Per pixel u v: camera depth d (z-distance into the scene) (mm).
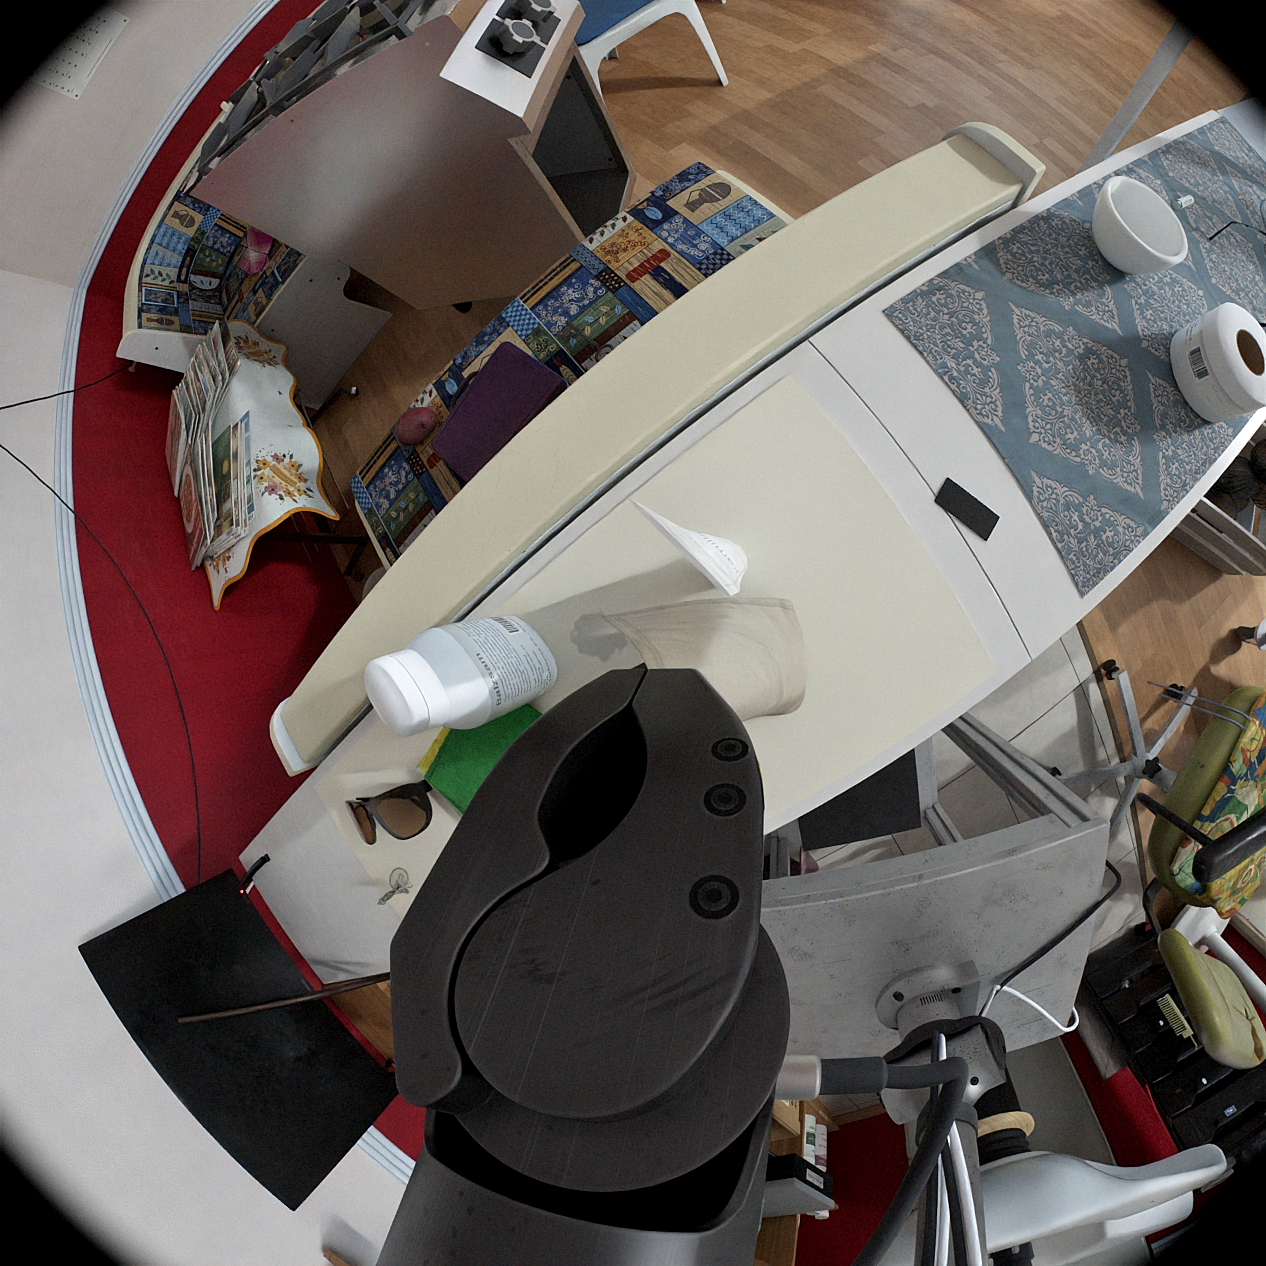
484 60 347
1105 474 239
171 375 1041
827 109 825
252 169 425
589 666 376
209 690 812
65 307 623
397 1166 452
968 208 223
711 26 839
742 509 328
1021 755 462
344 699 446
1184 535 672
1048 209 209
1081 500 250
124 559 722
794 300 281
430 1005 54
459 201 633
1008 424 262
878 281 278
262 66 327
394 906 497
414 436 745
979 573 285
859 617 313
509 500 362
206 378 810
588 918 67
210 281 976
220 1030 381
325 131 389
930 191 230
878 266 258
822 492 310
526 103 419
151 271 766
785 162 905
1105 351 221
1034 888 303
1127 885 822
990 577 283
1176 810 459
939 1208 100
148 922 396
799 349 304
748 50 835
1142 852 804
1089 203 191
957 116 699
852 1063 66
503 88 387
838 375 298
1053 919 296
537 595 383
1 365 412
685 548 144
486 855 81
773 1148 950
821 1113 1095
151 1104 238
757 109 887
